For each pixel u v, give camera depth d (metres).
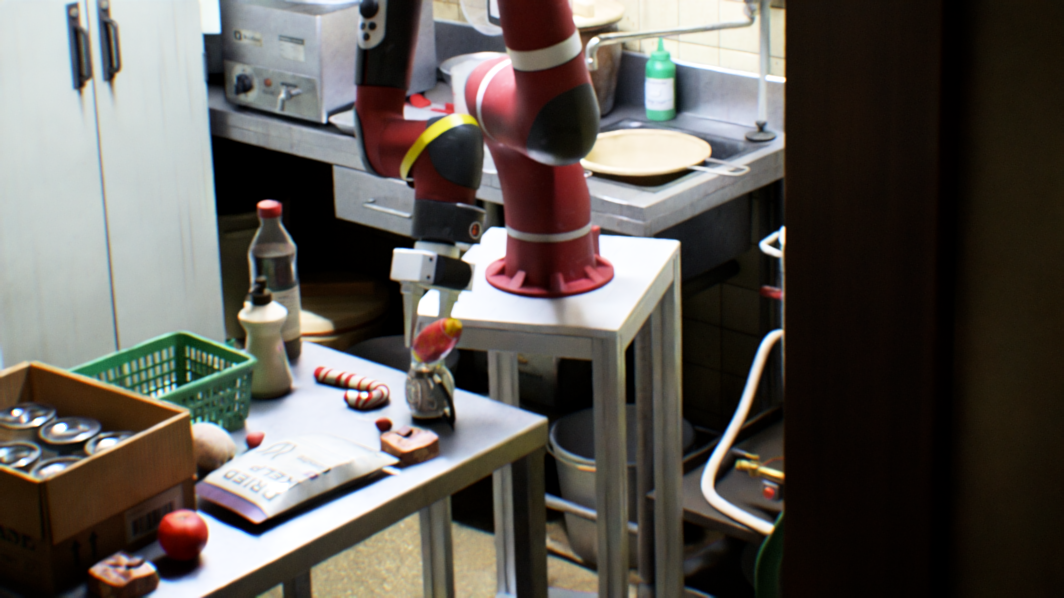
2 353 4.275
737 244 4.228
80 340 4.420
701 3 4.413
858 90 1.801
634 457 4.474
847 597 1.934
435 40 4.871
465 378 4.743
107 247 4.444
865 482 1.892
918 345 1.822
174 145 4.527
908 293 1.816
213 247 4.657
